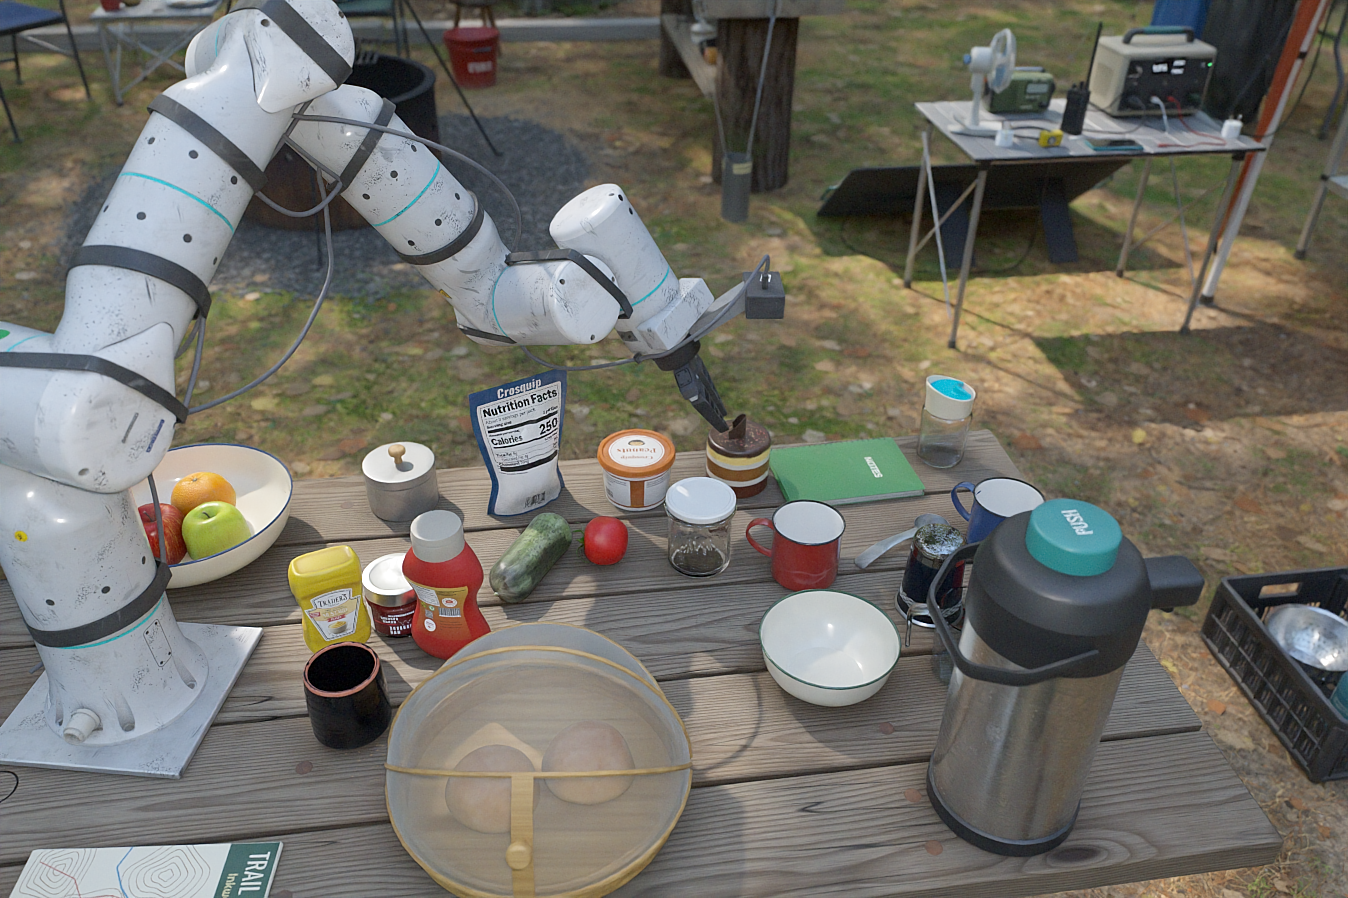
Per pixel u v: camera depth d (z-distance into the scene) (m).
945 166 3.800
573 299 1.200
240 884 0.972
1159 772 1.098
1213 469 2.858
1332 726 1.946
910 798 1.067
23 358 0.886
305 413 3.011
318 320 3.469
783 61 4.192
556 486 1.447
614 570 1.343
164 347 0.935
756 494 1.474
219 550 1.300
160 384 0.934
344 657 1.118
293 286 3.658
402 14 5.741
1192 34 3.274
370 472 1.394
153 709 1.106
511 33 6.375
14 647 1.225
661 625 1.263
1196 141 3.154
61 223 4.075
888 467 1.515
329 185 1.166
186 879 0.976
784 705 1.165
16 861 1.000
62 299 3.562
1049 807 0.977
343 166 1.132
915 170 3.808
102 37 5.074
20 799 1.050
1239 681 2.198
